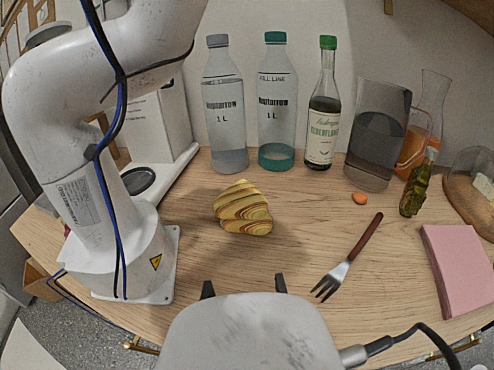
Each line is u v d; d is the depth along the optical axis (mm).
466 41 139
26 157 88
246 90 414
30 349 429
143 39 100
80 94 98
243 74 392
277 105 310
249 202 259
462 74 199
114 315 172
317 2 253
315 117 325
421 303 135
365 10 230
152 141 379
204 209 323
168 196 358
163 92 332
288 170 396
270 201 326
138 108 336
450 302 104
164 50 110
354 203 300
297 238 259
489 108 189
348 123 400
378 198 300
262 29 320
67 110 98
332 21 271
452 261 145
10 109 64
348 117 391
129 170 385
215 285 213
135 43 101
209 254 251
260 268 228
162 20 88
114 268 153
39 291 683
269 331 51
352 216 277
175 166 396
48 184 106
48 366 403
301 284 203
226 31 336
